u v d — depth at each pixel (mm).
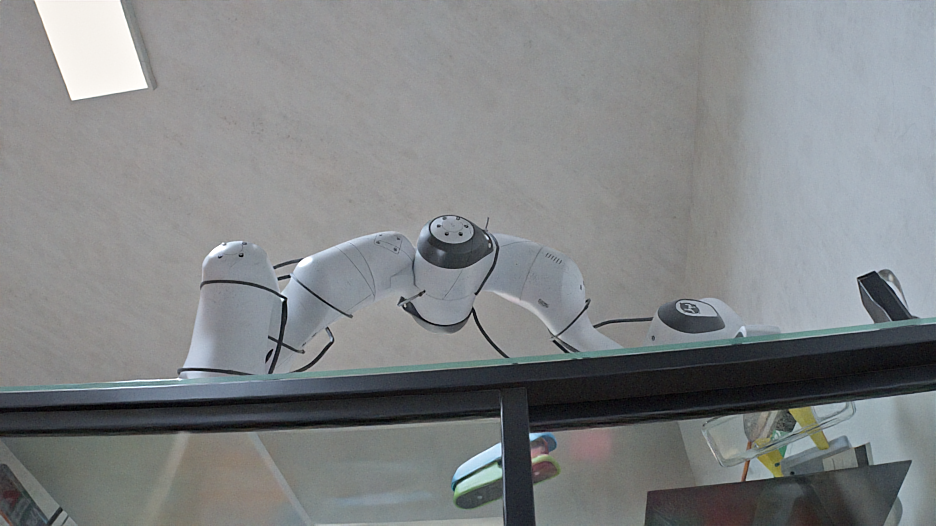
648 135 2253
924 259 964
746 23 1634
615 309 2659
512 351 2778
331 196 2383
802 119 1372
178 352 2794
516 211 2417
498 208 2410
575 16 2035
